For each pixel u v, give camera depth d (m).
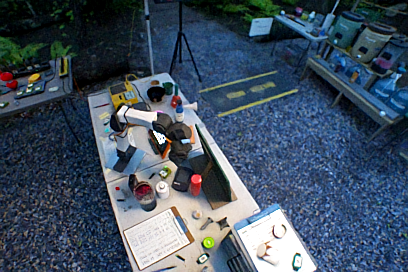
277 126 2.594
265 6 5.517
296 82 3.270
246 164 2.199
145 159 1.317
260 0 5.514
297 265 0.694
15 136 2.238
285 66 3.565
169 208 1.120
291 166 2.222
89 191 1.887
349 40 2.610
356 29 2.482
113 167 1.238
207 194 1.176
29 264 1.439
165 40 3.916
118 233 1.667
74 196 1.840
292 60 3.547
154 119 0.896
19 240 1.535
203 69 3.303
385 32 2.169
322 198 1.969
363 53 2.420
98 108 1.586
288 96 3.005
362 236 1.723
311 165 2.230
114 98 1.559
